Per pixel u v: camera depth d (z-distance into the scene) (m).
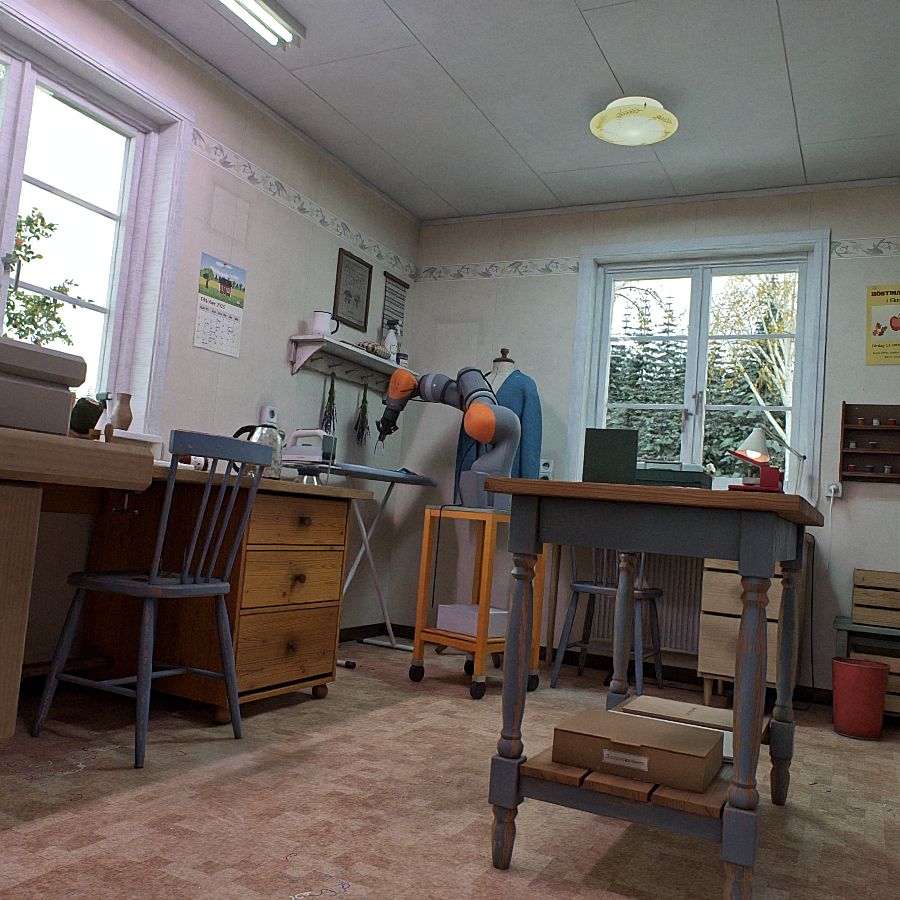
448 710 3.004
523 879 1.626
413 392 4.133
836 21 2.703
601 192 4.265
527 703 3.232
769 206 4.034
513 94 3.357
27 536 0.480
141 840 1.654
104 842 1.628
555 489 1.637
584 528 1.666
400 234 4.713
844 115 3.290
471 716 2.942
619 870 1.706
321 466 3.465
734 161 3.782
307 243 3.948
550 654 4.107
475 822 1.913
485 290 4.674
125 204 3.165
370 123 3.716
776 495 1.455
